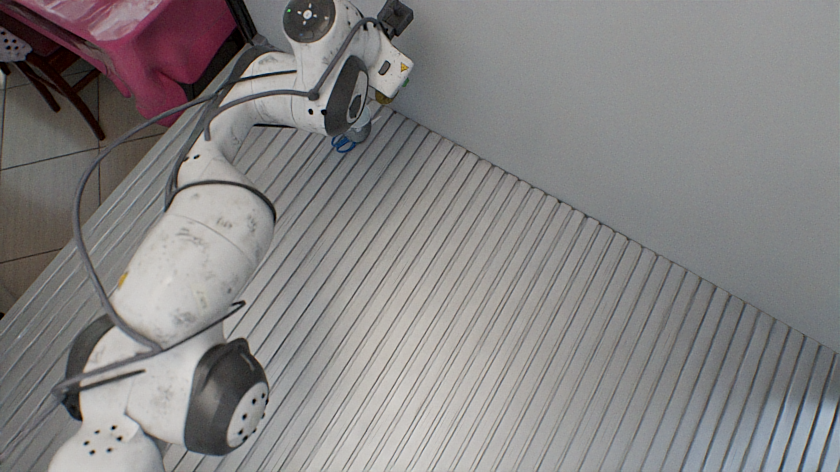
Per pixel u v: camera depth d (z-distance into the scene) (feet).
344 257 3.441
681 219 2.921
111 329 1.596
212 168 1.666
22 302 3.275
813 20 1.565
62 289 3.343
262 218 1.639
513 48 2.483
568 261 3.399
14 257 5.885
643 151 2.595
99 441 1.410
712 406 3.071
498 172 3.632
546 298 3.308
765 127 2.027
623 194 3.042
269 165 3.672
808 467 2.946
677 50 1.956
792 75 1.766
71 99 5.719
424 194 3.610
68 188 6.209
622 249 3.472
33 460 2.936
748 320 3.261
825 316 2.919
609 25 2.039
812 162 2.039
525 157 3.321
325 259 3.435
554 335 3.223
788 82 1.799
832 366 3.172
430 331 3.267
